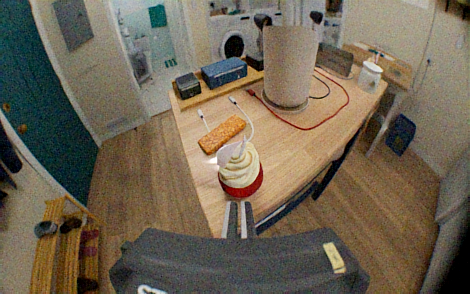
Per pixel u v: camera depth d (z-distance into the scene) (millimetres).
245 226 78
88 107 1562
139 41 3338
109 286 608
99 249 809
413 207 482
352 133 279
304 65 286
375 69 341
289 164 263
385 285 284
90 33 1204
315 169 241
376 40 1034
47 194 676
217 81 486
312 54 275
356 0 1084
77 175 1126
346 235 651
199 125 390
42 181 670
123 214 1058
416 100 718
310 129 312
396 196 633
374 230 572
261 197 229
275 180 246
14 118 528
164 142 1665
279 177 248
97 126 1723
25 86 674
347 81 431
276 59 308
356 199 794
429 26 411
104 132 1805
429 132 589
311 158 259
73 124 1299
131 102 1797
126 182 1309
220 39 1976
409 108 813
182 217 1024
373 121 1269
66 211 805
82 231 770
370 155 1000
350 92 383
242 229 75
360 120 293
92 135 1633
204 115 418
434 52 430
